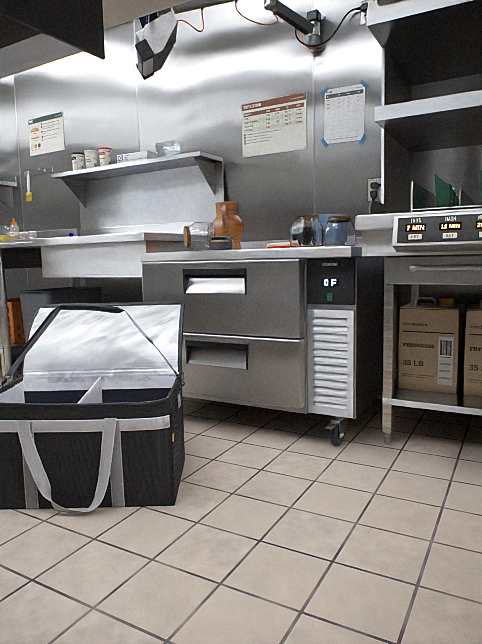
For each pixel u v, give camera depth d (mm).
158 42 2153
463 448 1959
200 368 2198
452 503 1529
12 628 1044
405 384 2123
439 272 1678
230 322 2092
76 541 1372
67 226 3704
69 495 1552
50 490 1530
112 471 1541
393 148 2086
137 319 1970
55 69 3579
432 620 1039
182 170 3102
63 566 1259
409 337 2091
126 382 1861
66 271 2700
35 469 1513
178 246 2636
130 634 1022
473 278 1628
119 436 1528
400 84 2158
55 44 174
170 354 1883
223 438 2141
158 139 3203
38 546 1351
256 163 2882
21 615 1083
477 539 1331
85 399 1644
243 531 1405
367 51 2504
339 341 1924
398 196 2201
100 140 3446
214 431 2230
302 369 1981
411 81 2289
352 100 2568
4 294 3015
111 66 3323
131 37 3214
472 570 1200
